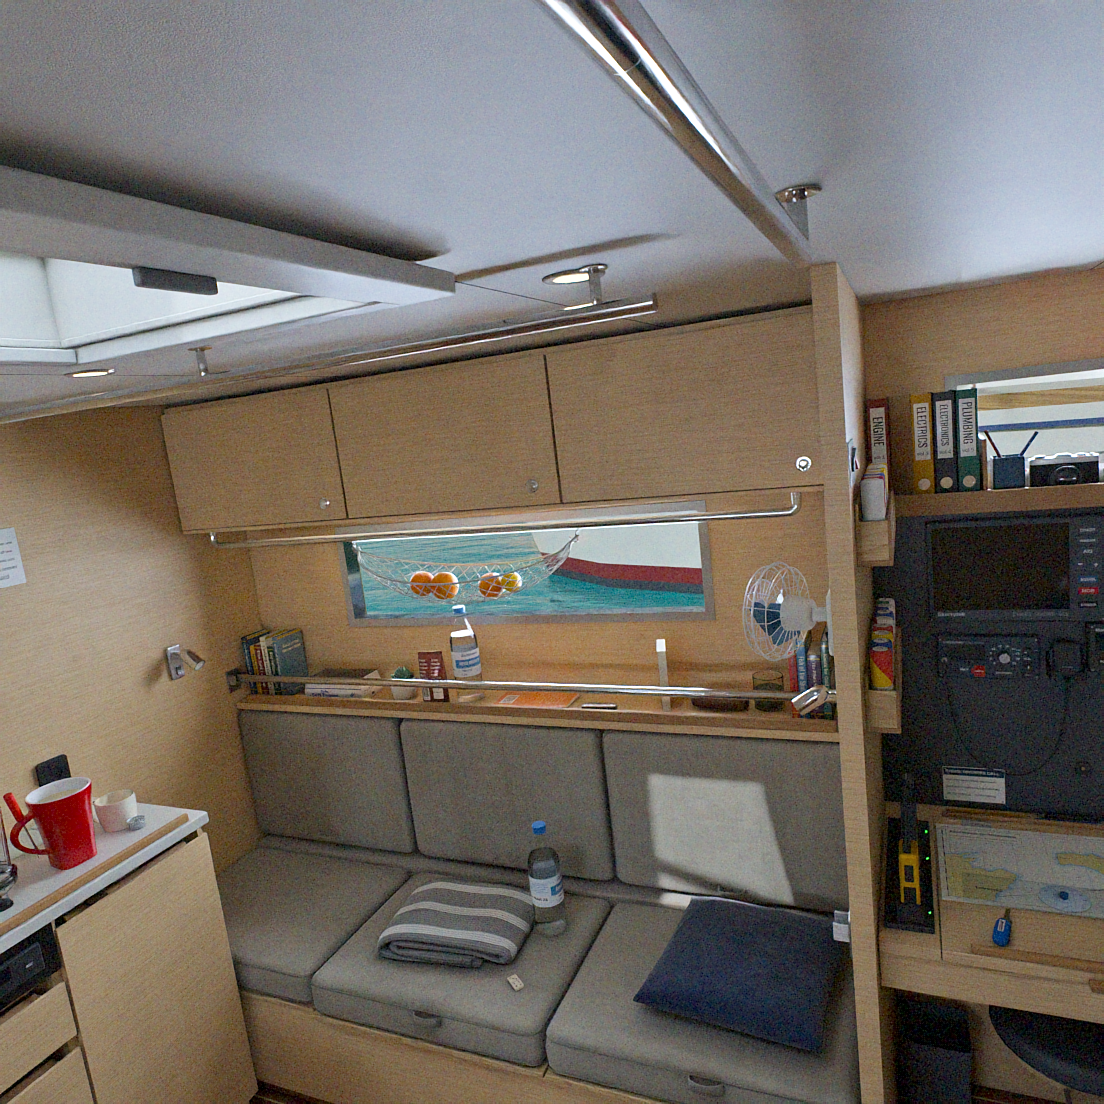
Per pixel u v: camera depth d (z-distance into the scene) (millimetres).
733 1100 1599
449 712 2383
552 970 1967
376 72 428
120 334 1080
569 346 1941
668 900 2189
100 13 343
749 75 491
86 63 383
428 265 927
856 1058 1616
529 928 2112
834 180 763
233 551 2761
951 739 1896
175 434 2492
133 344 1083
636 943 2027
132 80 405
